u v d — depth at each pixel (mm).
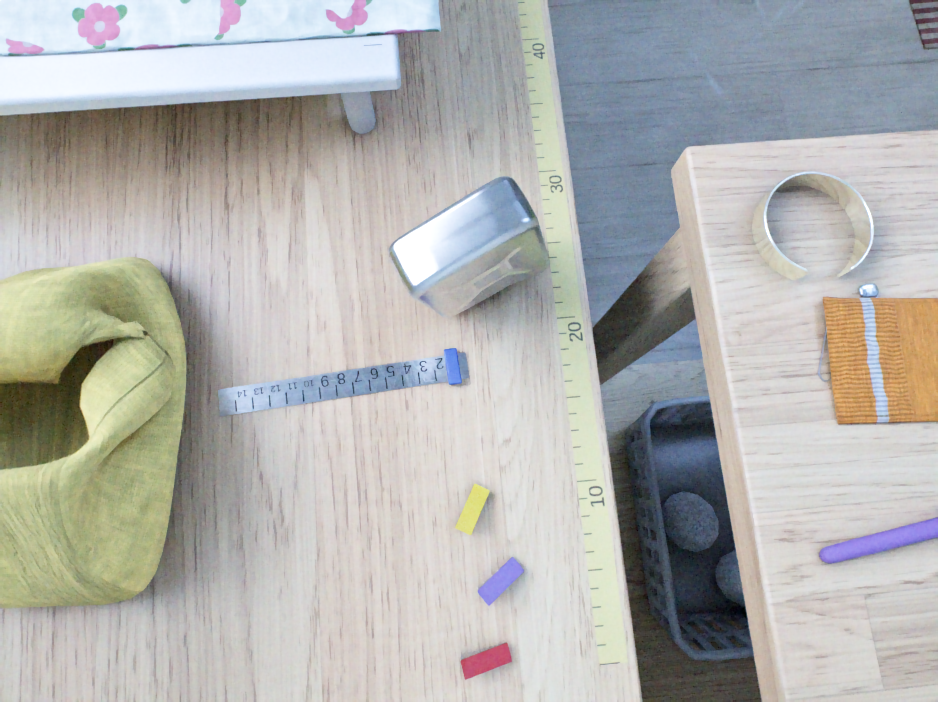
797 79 1304
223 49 329
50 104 324
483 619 351
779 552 324
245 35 329
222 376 378
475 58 429
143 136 411
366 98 383
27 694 338
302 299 389
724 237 362
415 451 371
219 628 347
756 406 341
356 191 406
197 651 344
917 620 319
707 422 921
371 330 386
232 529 359
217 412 373
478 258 296
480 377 381
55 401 371
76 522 285
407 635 349
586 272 1202
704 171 370
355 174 408
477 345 385
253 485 364
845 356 344
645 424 781
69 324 305
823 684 311
